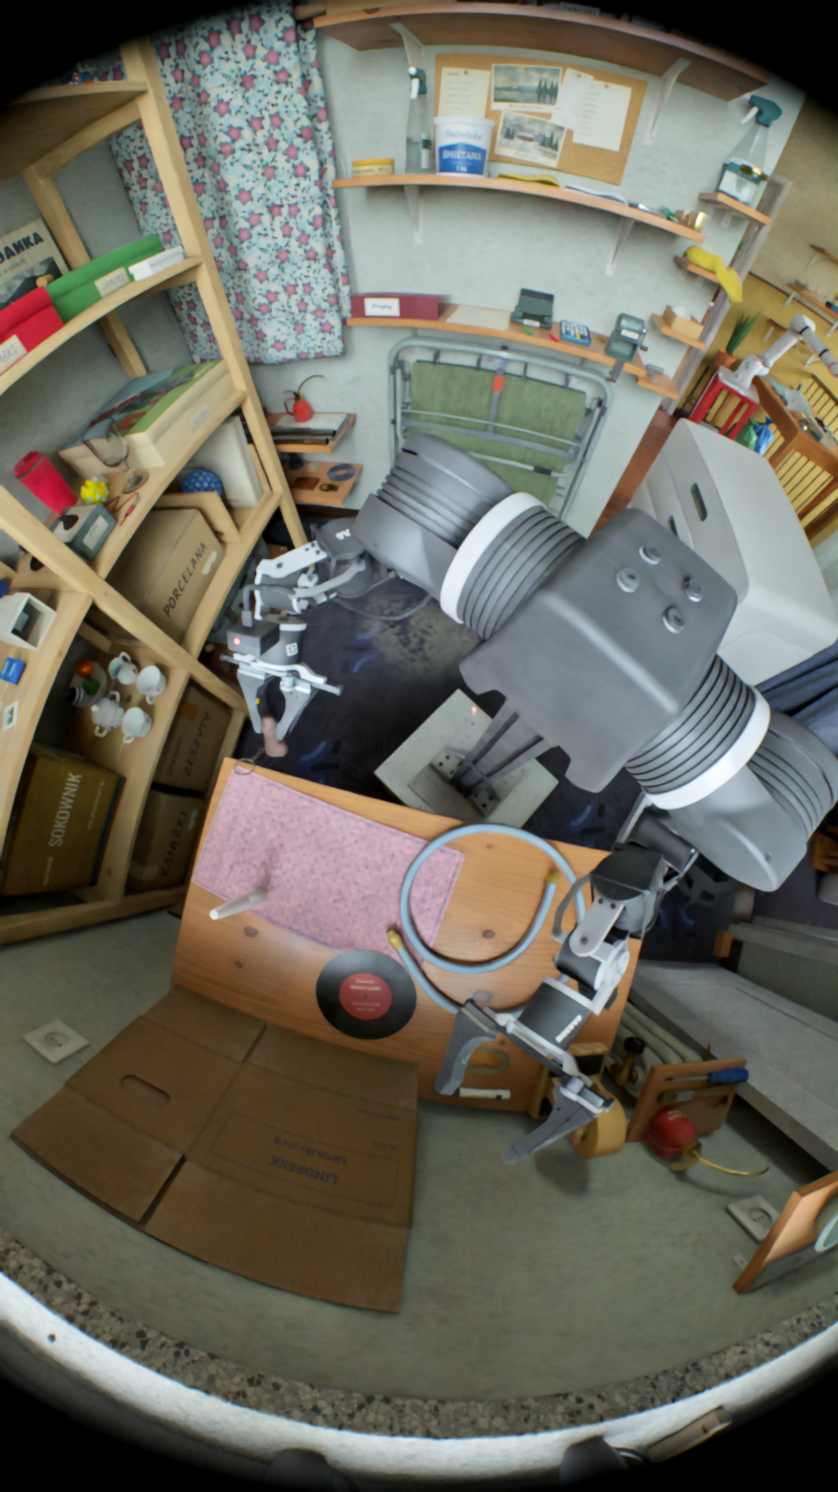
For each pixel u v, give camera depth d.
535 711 0.241
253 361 0.771
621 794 1.359
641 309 0.509
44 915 0.535
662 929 1.222
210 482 0.890
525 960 0.546
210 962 0.538
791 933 0.915
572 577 0.153
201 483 0.872
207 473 0.883
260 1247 0.160
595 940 0.284
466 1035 0.297
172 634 0.891
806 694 0.999
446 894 0.571
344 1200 0.239
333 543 0.361
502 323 0.591
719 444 0.744
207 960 0.538
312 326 0.667
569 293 0.537
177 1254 0.125
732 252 0.266
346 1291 0.133
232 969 0.536
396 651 1.498
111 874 0.781
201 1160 0.237
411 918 0.561
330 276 0.528
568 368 0.682
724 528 0.668
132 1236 0.122
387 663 1.487
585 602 0.150
